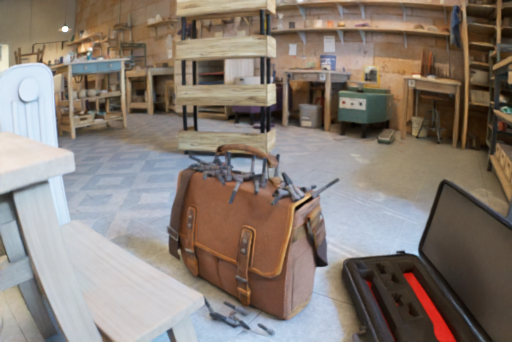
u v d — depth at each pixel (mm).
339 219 1292
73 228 632
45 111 606
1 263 854
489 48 2329
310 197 734
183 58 2144
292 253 668
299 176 1854
